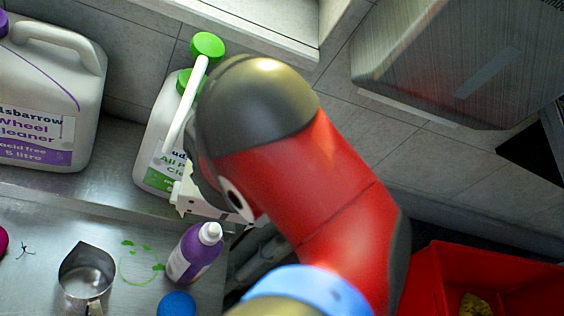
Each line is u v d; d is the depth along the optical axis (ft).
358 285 0.833
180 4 2.086
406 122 2.877
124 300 2.533
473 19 1.695
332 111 2.810
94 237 2.634
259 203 1.069
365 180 1.012
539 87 1.983
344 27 2.265
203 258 2.327
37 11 2.264
